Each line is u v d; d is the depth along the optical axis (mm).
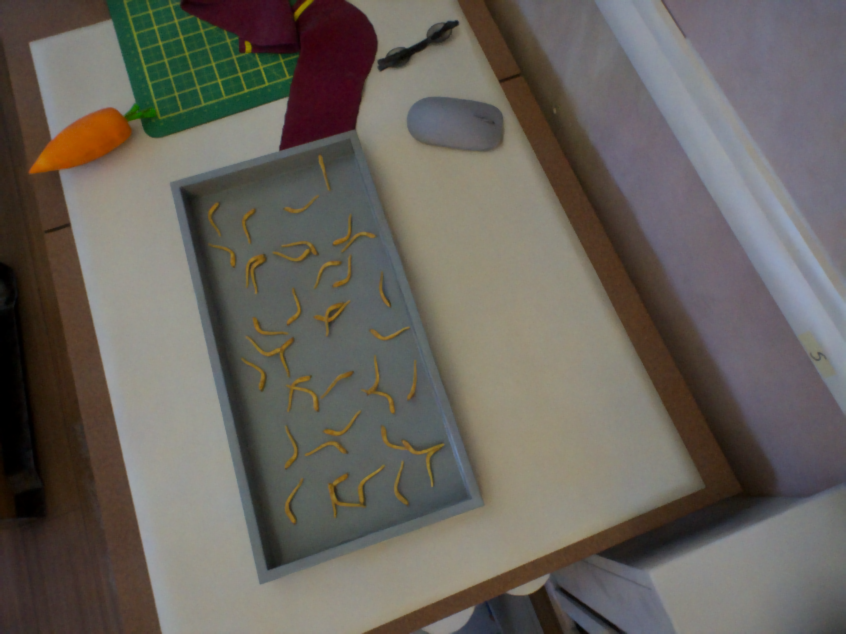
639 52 488
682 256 573
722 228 500
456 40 694
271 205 622
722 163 445
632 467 544
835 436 460
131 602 515
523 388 568
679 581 432
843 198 375
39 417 1304
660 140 540
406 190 634
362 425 551
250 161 605
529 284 599
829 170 378
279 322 582
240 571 521
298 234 611
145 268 610
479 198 630
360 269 598
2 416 1276
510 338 582
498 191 633
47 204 634
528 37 729
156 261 612
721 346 564
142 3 711
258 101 667
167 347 584
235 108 665
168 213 629
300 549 519
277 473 539
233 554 526
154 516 536
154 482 545
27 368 1338
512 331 584
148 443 555
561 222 621
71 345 586
